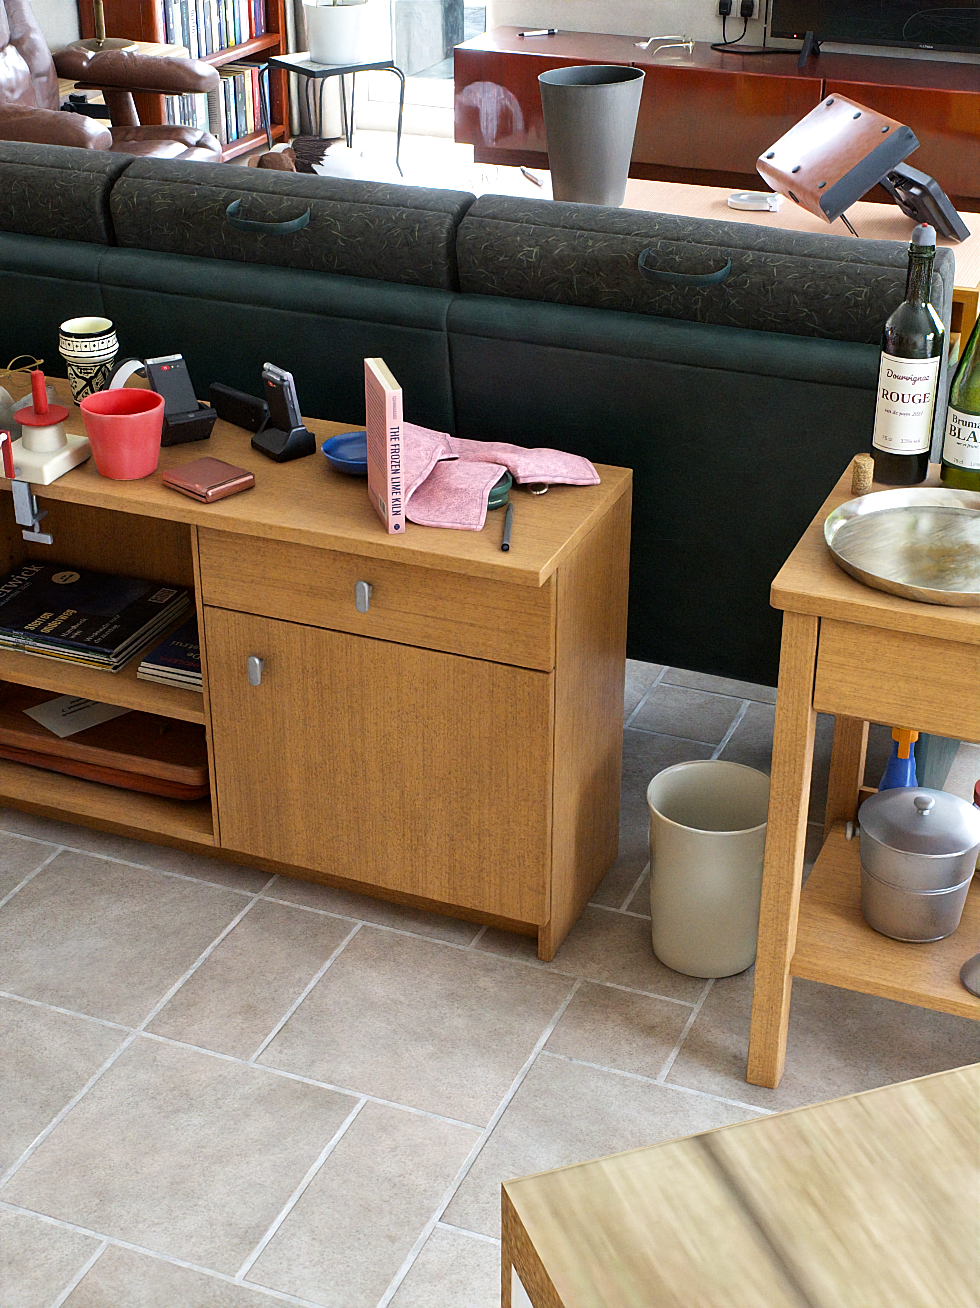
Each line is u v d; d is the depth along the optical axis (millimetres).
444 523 2459
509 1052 2525
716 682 3395
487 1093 2455
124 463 2568
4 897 2824
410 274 2763
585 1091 2459
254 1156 2354
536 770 2535
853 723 2592
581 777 2669
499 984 2649
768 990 2397
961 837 2359
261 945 2724
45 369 3029
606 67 4653
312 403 2867
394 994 2630
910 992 2337
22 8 5219
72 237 2956
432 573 2463
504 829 2598
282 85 6672
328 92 6703
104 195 2903
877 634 2130
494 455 2548
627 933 2752
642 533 2783
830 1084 2473
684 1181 1117
